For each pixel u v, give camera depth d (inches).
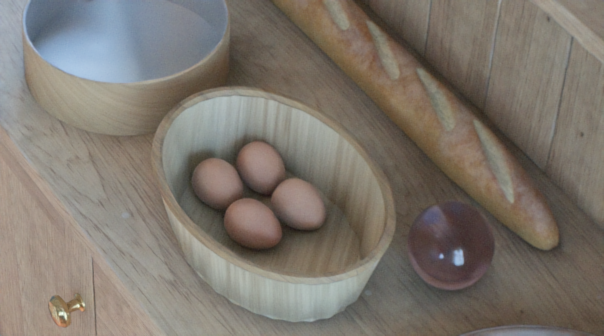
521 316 57.64
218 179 60.14
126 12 68.67
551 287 58.49
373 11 69.05
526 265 59.24
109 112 63.57
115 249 60.39
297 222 59.57
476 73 63.81
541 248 59.42
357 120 64.56
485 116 64.55
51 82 63.92
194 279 59.30
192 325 57.88
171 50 66.94
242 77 66.43
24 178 66.56
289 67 66.77
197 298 58.70
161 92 63.01
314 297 56.19
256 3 69.58
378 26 65.78
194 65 63.02
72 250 64.62
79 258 64.23
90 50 67.10
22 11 65.61
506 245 59.92
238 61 67.09
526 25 59.48
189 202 61.52
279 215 59.91
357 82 65.56
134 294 58.94
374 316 57.88
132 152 63.73
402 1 66.57
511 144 63.46
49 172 63.15
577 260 59.32
